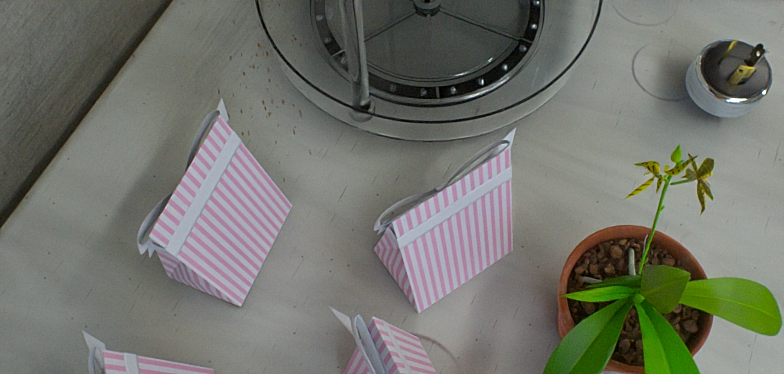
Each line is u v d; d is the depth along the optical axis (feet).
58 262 1.648
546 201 1.713
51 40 2.064
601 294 1.262
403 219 1.296
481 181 1.364
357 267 1.645
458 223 1.424
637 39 1.901
